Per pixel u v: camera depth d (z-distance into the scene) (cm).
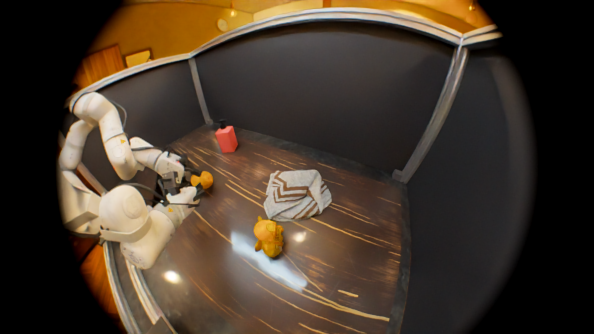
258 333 17.2
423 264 22.4
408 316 15.7
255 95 68.0
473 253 10.3
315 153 69.1
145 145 29.1
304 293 25.4
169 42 99.5
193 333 13.4
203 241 33.6
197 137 85.2
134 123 49.9
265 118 75.3
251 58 54.1
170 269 24.5
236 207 44.3
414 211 38.5
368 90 42.7
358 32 31.0
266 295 24.7
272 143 76.1
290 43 43.1
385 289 23.9
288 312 21.7
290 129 72.1
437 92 29.3
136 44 62.1
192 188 31.1
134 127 50.6
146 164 29.6
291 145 74.6
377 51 32.4
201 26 124.2
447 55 20.3
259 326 18.5
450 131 27.1
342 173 58.1
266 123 77.4
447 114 28.8
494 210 9.0
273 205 42.9
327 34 35.7
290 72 51.9
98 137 29.2
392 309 19.4
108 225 7.6
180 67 63.9
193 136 87.0
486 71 10.1
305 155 67.7
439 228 22.8
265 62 53.1
